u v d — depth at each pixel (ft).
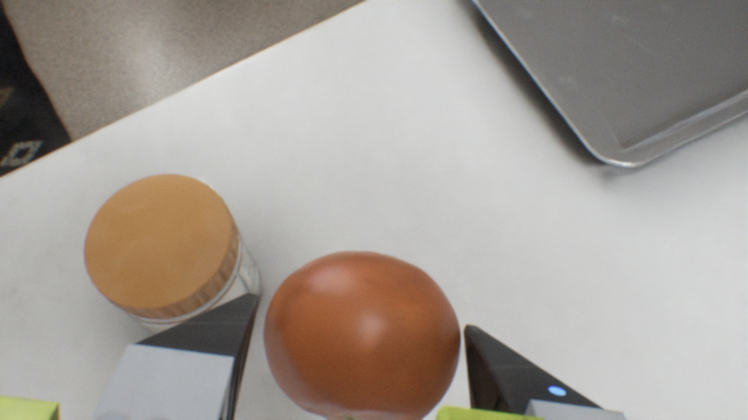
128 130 1.464
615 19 1.588
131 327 1.258
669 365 1.212
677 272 1.295
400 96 1.497
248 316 0.602
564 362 1.217
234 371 0.492
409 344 0.601
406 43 1.567
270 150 1.435
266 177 1.404
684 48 1.545
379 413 0.617
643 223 1.344
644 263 1.304
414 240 1.333
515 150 1.428
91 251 1.018
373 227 1.348
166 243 1.023
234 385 0.500
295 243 1.333
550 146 1.431
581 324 1.250
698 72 1.512
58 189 1.397
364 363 0.589
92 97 4.716
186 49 4.907
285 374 0.627
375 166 1.414
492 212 1.360
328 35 1.581
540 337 1.239
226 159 1.426
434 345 0.616
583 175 1.397
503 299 1.274
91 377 1.215
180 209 1.050
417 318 0.611
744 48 1.543
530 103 1.484
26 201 1.385
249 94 1.505
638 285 1.284
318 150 1.434
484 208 1.364
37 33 4.995
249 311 0.615
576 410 0.482
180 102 1.497
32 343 1.246
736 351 1.223
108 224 1.039
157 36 4.968
